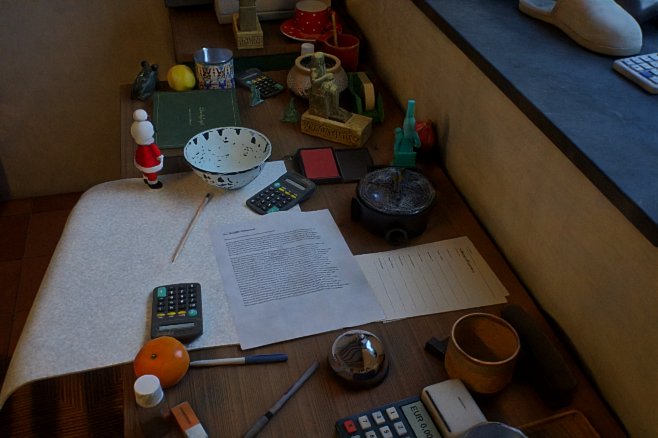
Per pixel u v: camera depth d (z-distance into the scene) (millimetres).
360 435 769
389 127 1399
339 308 967
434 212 1166
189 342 906
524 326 875
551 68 1021
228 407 829
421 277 1028
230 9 1667
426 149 1287
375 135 1371
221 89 1469
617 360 835
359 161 1285
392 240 1086
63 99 2215
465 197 1220
